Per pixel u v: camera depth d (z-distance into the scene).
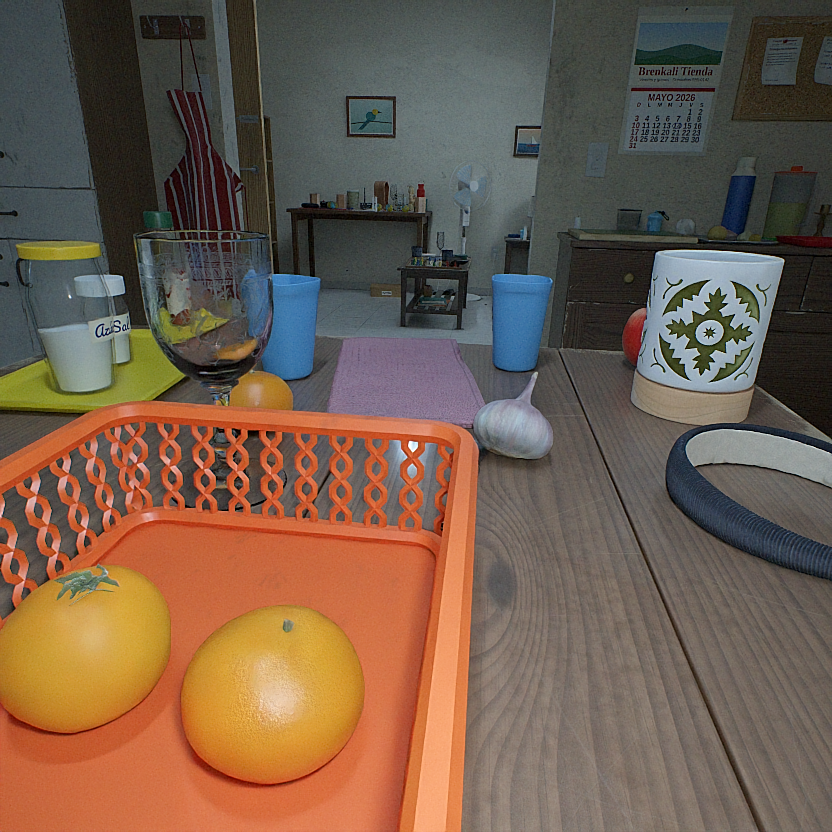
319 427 0.303
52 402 0.485
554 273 2.250
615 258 1.837
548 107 2.048
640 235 1.806
